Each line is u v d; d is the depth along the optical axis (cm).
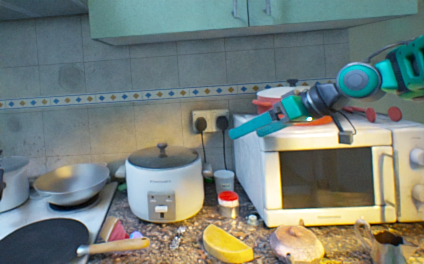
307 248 62.9
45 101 122.0
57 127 122.0
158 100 119.2
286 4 84.0
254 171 86.2
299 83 115.6
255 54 116.4
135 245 66.7
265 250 70.8
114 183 117.5
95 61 120.3
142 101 119.6
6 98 123.0
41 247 76.1
